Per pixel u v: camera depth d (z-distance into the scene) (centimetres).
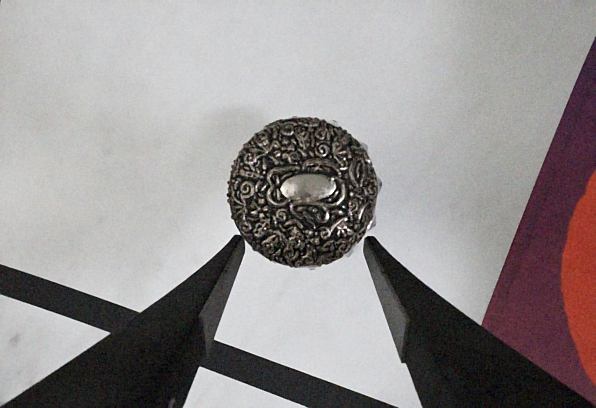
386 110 23.3
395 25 23.2
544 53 21.9
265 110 24.5
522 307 22.3
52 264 27.2
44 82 27.0
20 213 27.5
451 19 22.6
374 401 23.8
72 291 27.0
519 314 22.3
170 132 25.6
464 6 22.5
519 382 6.2
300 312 24.5
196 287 9.7
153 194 25.9
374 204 11.2
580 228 21.8
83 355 6.9
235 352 25.2
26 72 27.2
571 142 21.7
